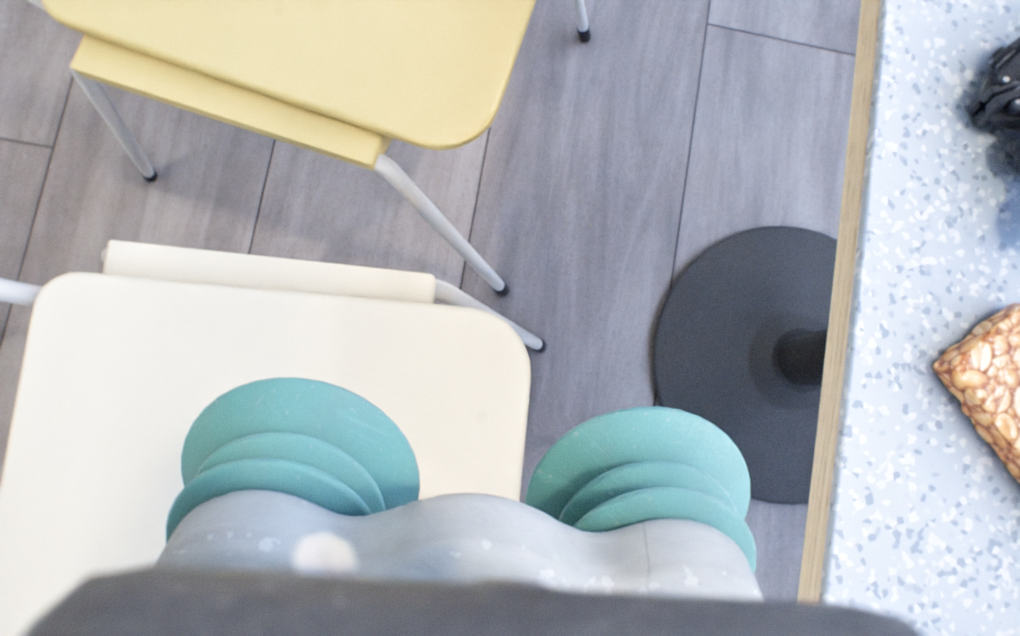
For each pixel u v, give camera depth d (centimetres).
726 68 108.1
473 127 55.4
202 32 54.6
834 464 26.4
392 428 9.4
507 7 56.9
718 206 105.2
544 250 102.3
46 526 49.4
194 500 8.1
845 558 25.6
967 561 25.9
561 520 9.3
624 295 102.4
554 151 104.3
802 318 100.1
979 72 28.4
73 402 50.5
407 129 54.9
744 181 106.0
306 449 8.6
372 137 56.3
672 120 106.3
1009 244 27.6
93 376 50.9
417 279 55.2
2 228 96.7
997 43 28.7
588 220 103.4
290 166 100.9
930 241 27.3
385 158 57.6
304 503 7.9
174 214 98.8
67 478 49.9
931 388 26.6
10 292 50.4
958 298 27.1
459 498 7.9
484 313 53.8
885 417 26.3
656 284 103.0
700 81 107.5
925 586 25.7
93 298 51.5
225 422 9.1
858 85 29.8
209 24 54.7
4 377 94.3
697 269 102.2
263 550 7.2
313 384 9.1
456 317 53.5
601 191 104.1
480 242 101.7
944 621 25.6
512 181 103.2
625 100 106.1
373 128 55.2
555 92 105.4
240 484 8.0
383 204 101.3
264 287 54.2
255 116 55.8
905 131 27.8
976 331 26.5
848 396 26.4
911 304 27.0
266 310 52.4
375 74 55.3
